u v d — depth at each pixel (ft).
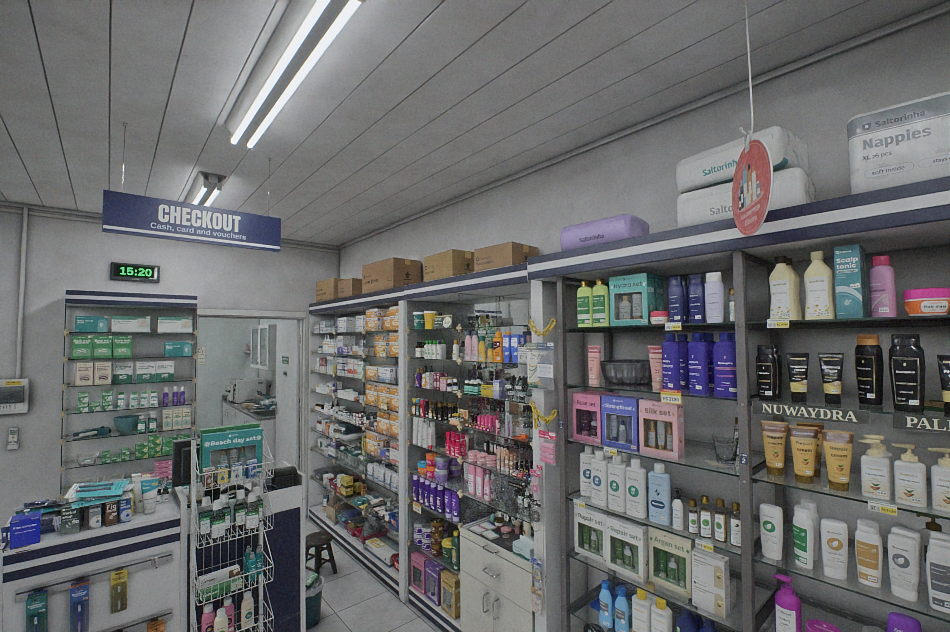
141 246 12.054
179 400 11.704
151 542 6.606
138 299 11.075
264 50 5.050
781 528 4.369
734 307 4.608
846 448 4.030
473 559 8.079
